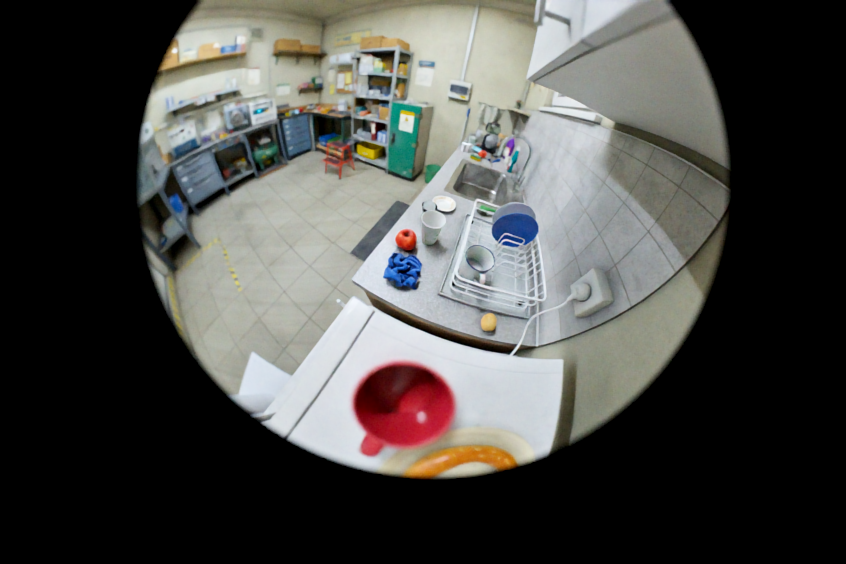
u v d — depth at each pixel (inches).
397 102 75.78
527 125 51.77
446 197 30.43
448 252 20.71
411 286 15.27
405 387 3.67
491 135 58.28
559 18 3.73
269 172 74.30
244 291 23.10
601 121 13.26
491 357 5.33
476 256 18.30
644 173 6.27
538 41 9.55
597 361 3.38
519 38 53.69
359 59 85.18
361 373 3.89
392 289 15.02
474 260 18.75
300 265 40.32
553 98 34.27
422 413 2.33
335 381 3.10
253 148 62.31
